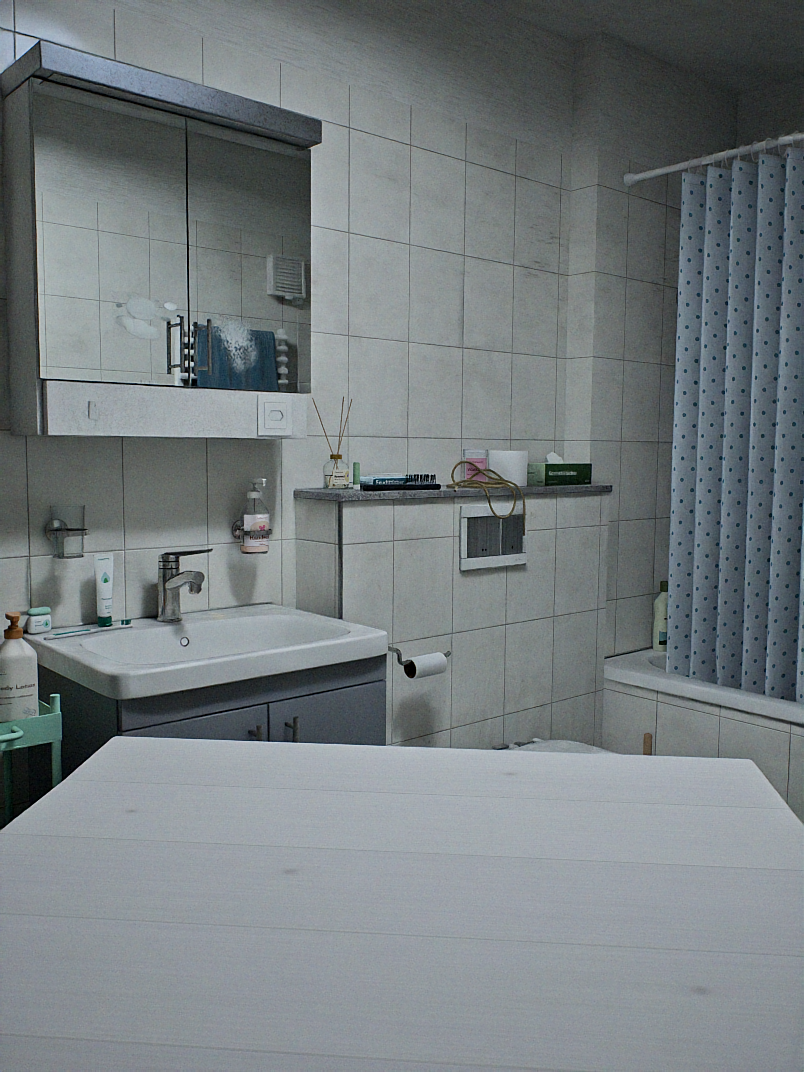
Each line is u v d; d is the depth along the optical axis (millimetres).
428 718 2390
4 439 1835
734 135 3233
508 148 2670
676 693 2672
